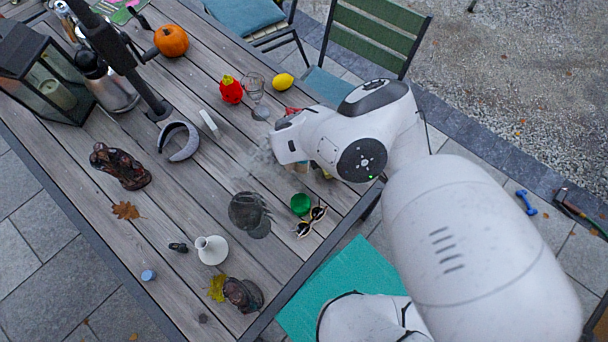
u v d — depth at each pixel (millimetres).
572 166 1840
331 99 1437
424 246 224
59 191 1037
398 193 275
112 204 1016
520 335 174
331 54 2204
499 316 176
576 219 1711
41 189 1843
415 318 495
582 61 2136
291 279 914
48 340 1527
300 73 2144
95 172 1063
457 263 200
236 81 1091
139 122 1138
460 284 193
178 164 1068
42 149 1101
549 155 1869
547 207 1740
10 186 1853
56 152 1096
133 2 1378
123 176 955
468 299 186
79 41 1202
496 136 1922
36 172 1066
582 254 1638
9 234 1739
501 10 2341
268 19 1667
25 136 1124
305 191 1021
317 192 1018
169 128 1095
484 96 2041
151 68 1237
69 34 1182
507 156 1868
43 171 1067
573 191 1773
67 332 1539
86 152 1094
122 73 915
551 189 1781
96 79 1014
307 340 825
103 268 1657
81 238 1722
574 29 2251
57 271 1655
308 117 512
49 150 1099
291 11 1659
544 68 2119
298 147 533
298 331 834
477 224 211
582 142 1896
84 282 1630
